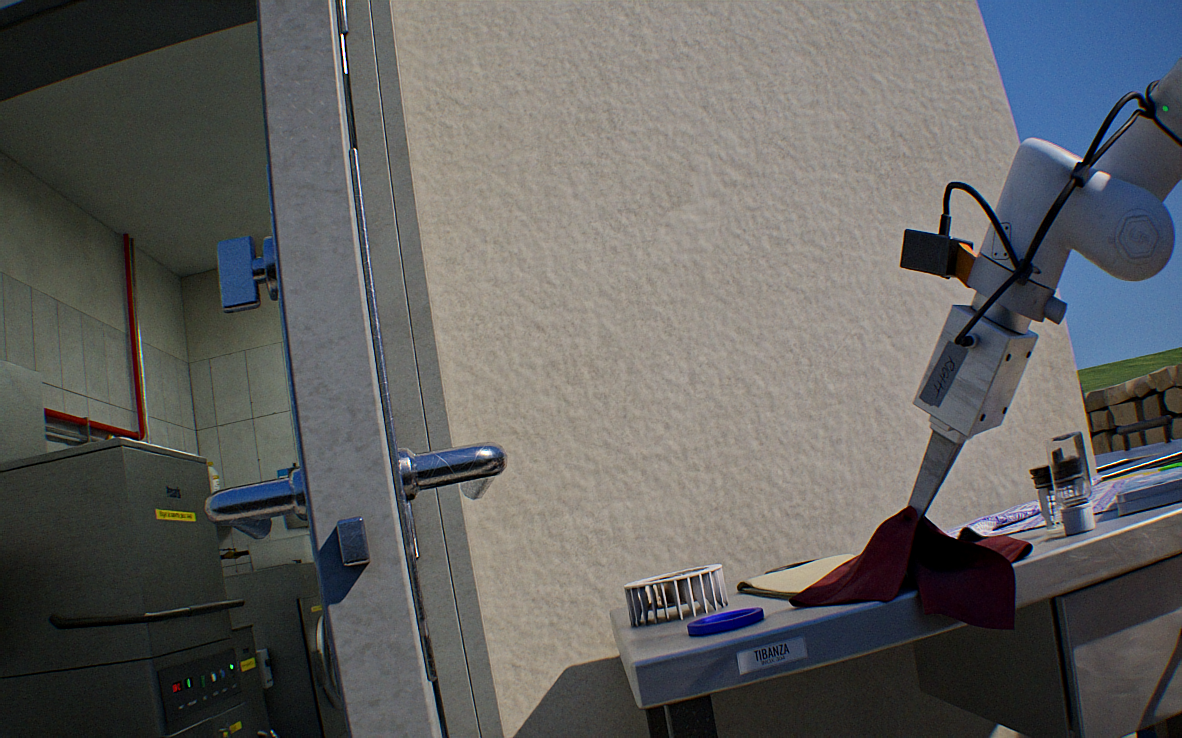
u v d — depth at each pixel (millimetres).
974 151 1531
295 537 5176
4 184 3646
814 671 1407
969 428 769
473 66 1529
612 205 1500
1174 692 822
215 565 3535
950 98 1543
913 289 1493
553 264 1485
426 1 1544
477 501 1432
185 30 1811
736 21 1551
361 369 454
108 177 4199
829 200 1510
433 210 1493
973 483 1452
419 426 1439
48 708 2760
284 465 5642
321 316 454
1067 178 723
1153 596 835
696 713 811
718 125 1524
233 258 504
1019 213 746
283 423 5677
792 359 1473
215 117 3960
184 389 5573
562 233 1492
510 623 1407
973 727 1398
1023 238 745
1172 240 696
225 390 5696
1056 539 878
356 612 434
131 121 3769
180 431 5395
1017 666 942
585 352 1467
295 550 5170
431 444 1436
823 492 1445
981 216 1514
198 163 4341
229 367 5717
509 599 1412
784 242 1499
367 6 1535
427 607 1402
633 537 1430
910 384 1472
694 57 1540
